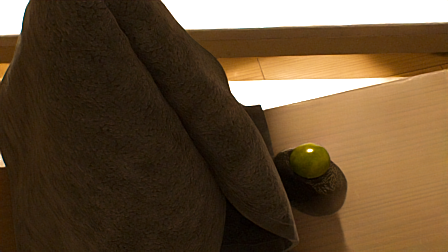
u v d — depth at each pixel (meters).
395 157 0.517
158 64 0.340
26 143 0.440
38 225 0.439
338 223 0.499
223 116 0.367
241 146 0.380
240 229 0.493
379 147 0.521
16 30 0.631
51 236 0.434
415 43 0.631
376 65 1.500
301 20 0.613
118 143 0.352
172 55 0.339
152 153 0.358
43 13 0.318
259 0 0.626
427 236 0.490
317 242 0.494
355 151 0.521
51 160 0.380
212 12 0.624
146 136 0.351
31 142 0.426
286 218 0.416
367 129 0.528
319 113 0.537
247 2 0.626
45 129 0.369
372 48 0.639
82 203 0.382
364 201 0.504
